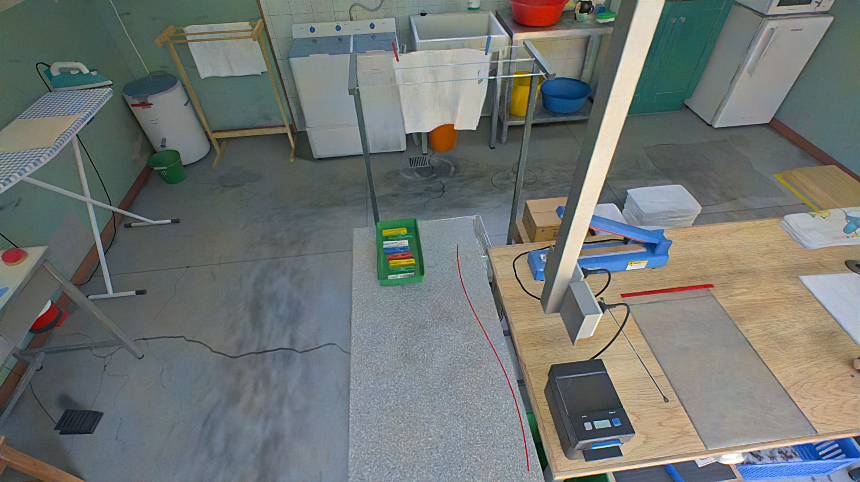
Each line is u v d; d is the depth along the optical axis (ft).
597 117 1.973
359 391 3.020
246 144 11.066
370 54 8.720
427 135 11.179
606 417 2.757
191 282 7.669
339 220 8.803
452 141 10.472
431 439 2.770
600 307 2.876
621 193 9.229
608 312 3.851
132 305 7.321
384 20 9.446
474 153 10.505
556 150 10.516
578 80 10.856
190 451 5.554
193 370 6.399
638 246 4.125
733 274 4.140
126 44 9.457
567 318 2.932
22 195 6.706
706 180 9.492
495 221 8.667
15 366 6.271
